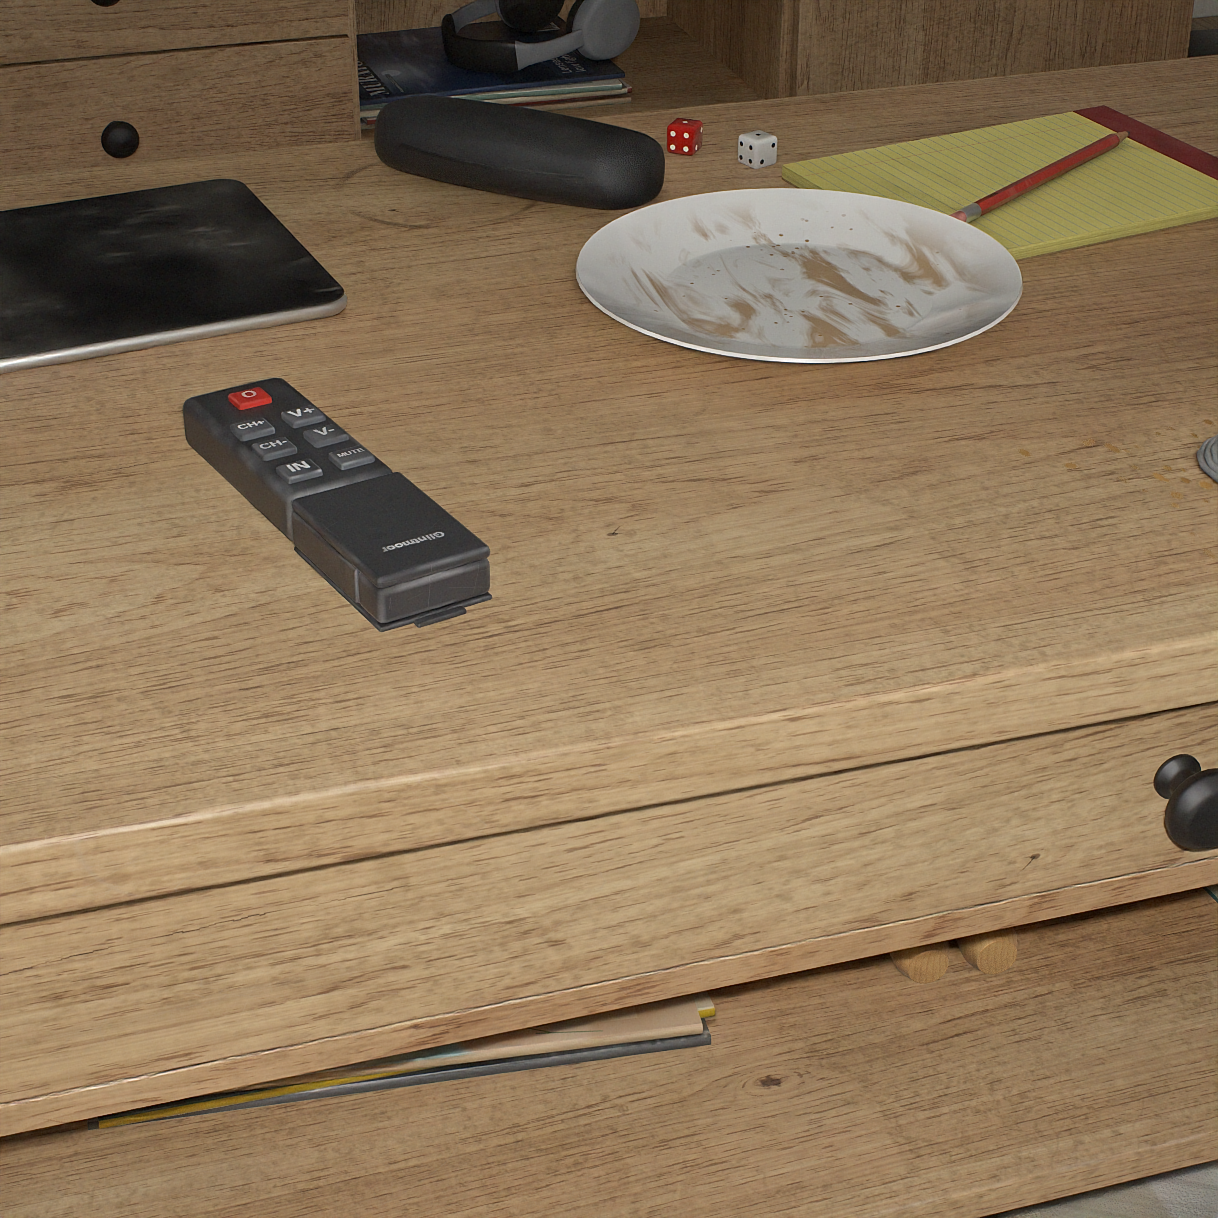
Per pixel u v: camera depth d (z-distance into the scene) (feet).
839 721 2.671
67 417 3.261
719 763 2.647
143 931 2.666
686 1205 3.304
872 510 3.047
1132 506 3.062
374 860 2.718
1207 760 3.058
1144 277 3.719
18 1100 2.739
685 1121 3.449
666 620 2.806
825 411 3.296
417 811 2.549
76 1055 2.720
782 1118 3.456
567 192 3.860
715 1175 3.355
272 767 2.536
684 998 3.595
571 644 2.758
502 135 3.889
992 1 7.868
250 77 7.208
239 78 7.199
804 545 2.966
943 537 2.986
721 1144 3.409
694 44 8.504
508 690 2.671
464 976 2.844
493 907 2.806
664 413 3.286
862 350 3.392
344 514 2.873
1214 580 2.898
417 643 2.757
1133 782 3.035
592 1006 2.940
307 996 2.784
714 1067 3.550
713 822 2.849
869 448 3.199
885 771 2.895
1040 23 7.963
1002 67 7.999
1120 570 2.918
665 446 3.199
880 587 2.877
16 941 2.619
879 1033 3.619
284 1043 2.807
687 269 3.684
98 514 3.021
